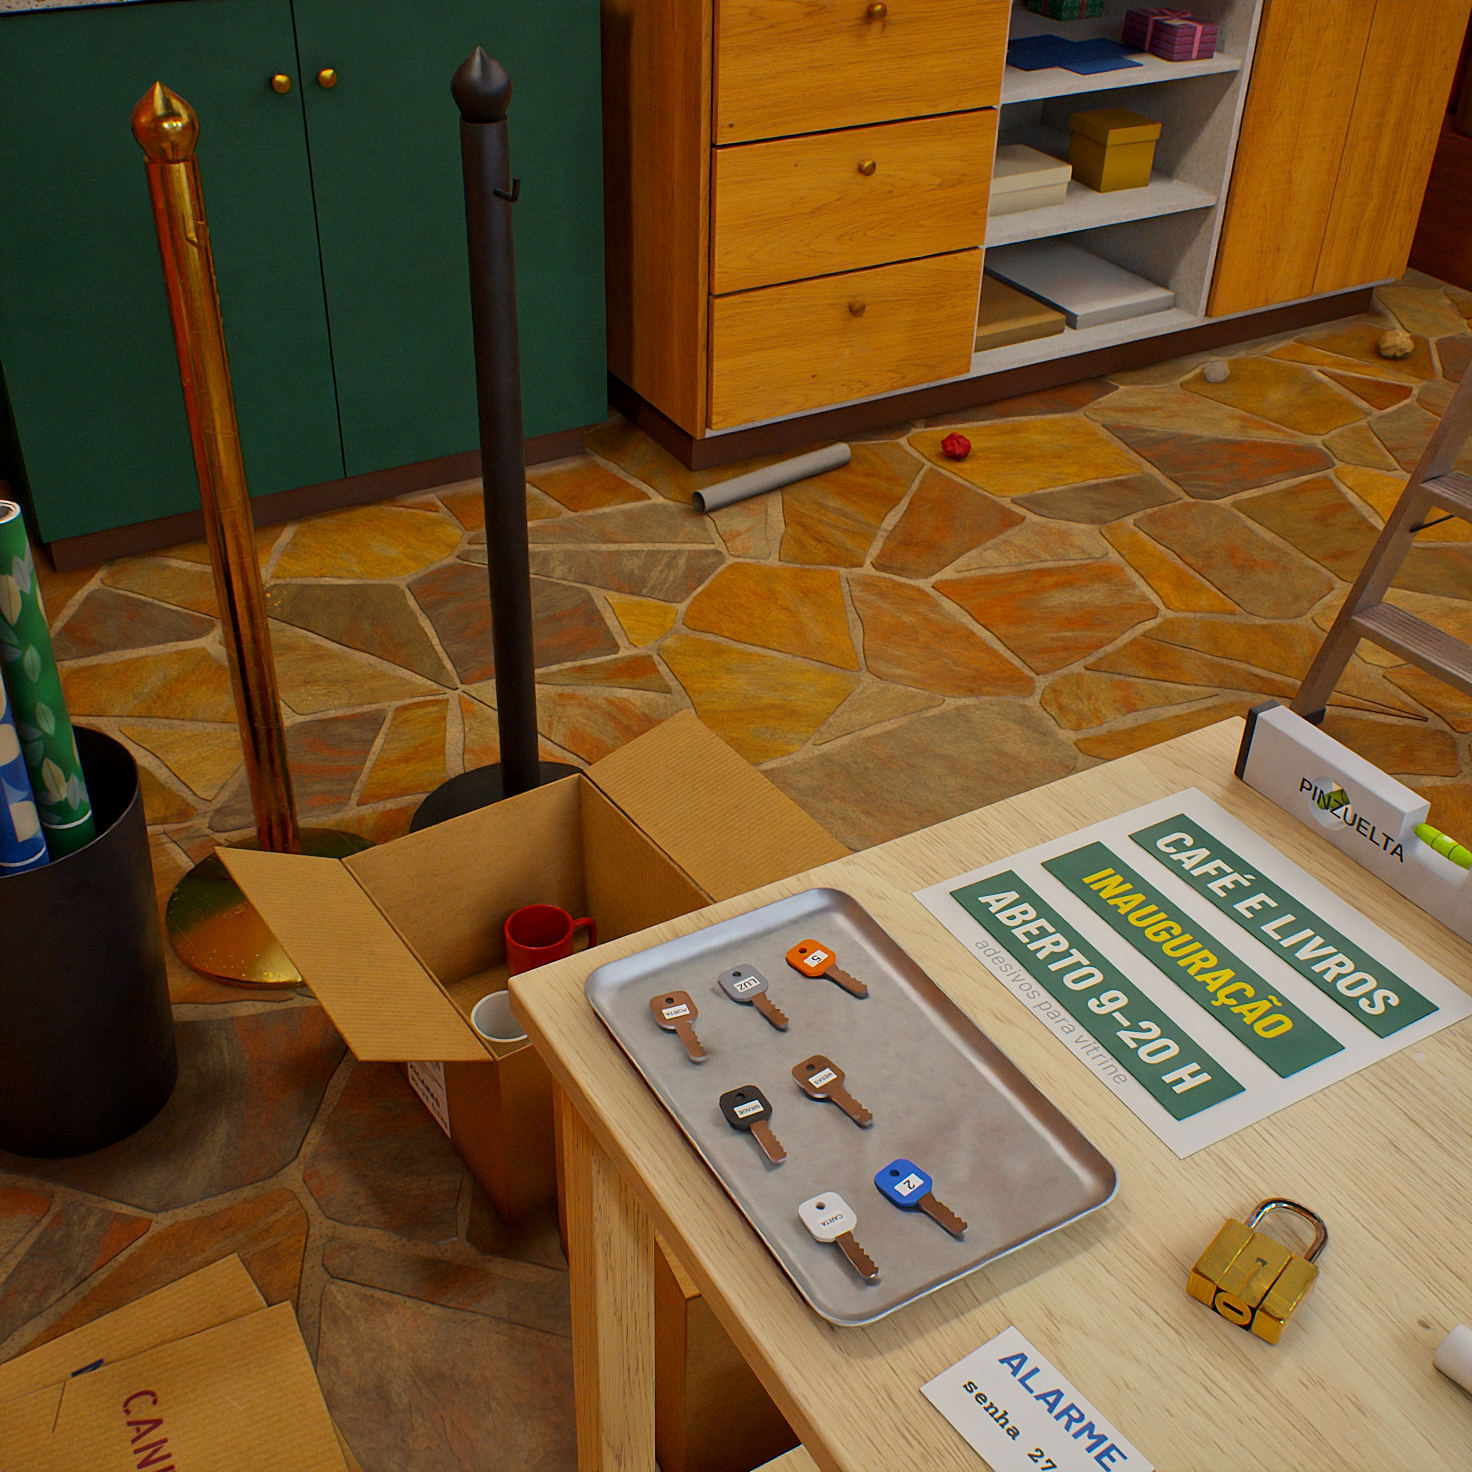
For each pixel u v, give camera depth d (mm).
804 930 982
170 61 2479
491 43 2704
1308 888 1027
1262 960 974
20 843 1643
